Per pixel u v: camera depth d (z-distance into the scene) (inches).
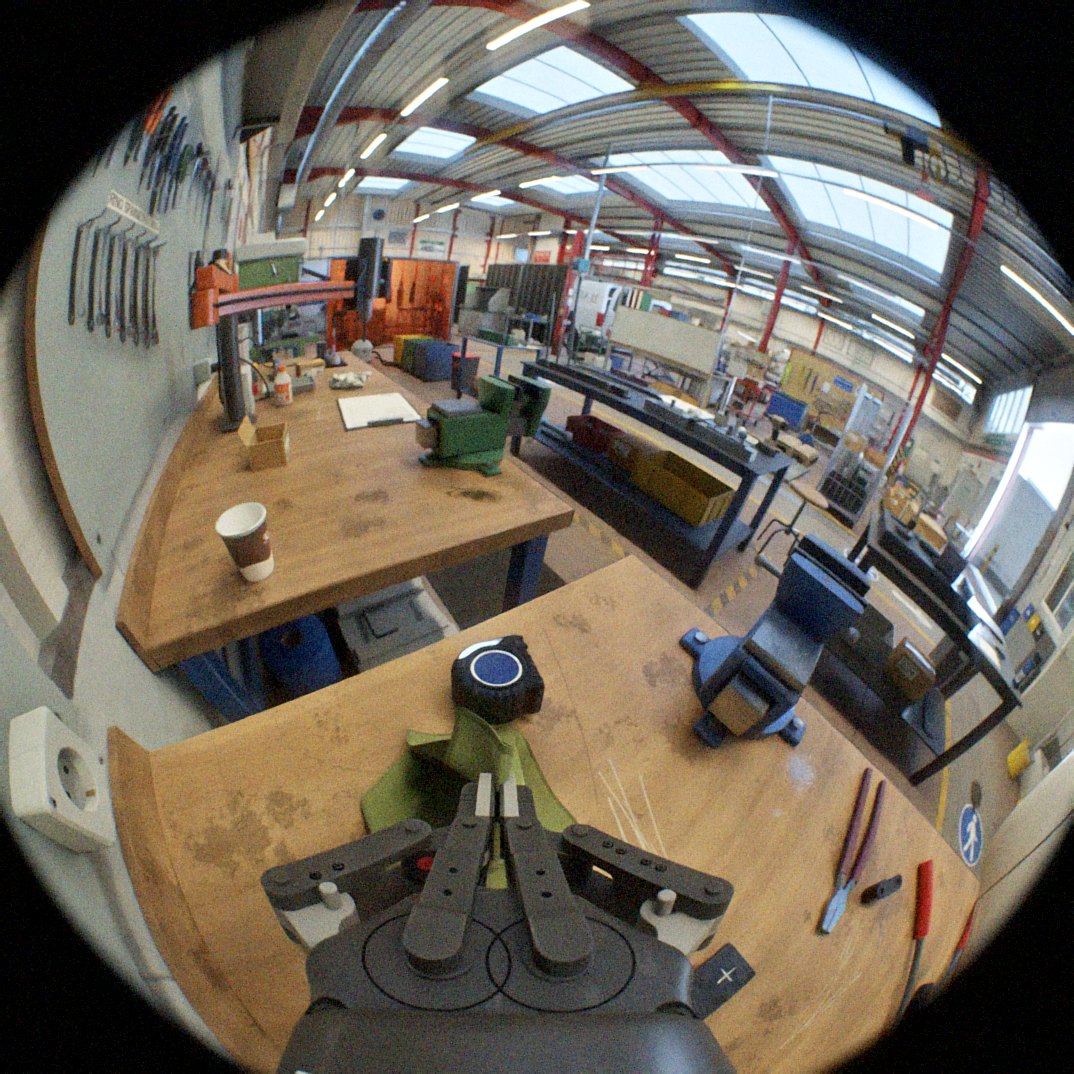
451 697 14.07
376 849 2.99
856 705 55.73
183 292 18.81
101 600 8.25
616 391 81.75
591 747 13.29
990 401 194.95
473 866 2.81
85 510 7.09
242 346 91.40
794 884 8.14
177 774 7.61
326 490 24.02
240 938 3.97
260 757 9.80
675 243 485.24
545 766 12.40
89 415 6.93
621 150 191.96
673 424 70.57
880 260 174.11
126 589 10.47
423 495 25.43
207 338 33.40
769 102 54.44
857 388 256.59
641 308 187.01
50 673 3.46
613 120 138.90
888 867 7.26
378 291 28.07
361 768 10.85
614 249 671.41
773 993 3.97
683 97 81.28
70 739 2.47
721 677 13.59
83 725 4.39
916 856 7.01
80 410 6.03
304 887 2.01
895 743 47.14
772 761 13.15
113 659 8.09
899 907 4.94
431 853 3.38
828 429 290.87
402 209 423.31
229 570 16.30
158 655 11.46
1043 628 45.64
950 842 22.71
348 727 11.96
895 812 9.77
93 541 7.66
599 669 16.46
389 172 260.60
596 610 19.47
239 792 8.40
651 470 88.47
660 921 2.26
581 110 110.74
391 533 21.52
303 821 8.59
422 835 3.46
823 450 293.98
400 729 12.48
